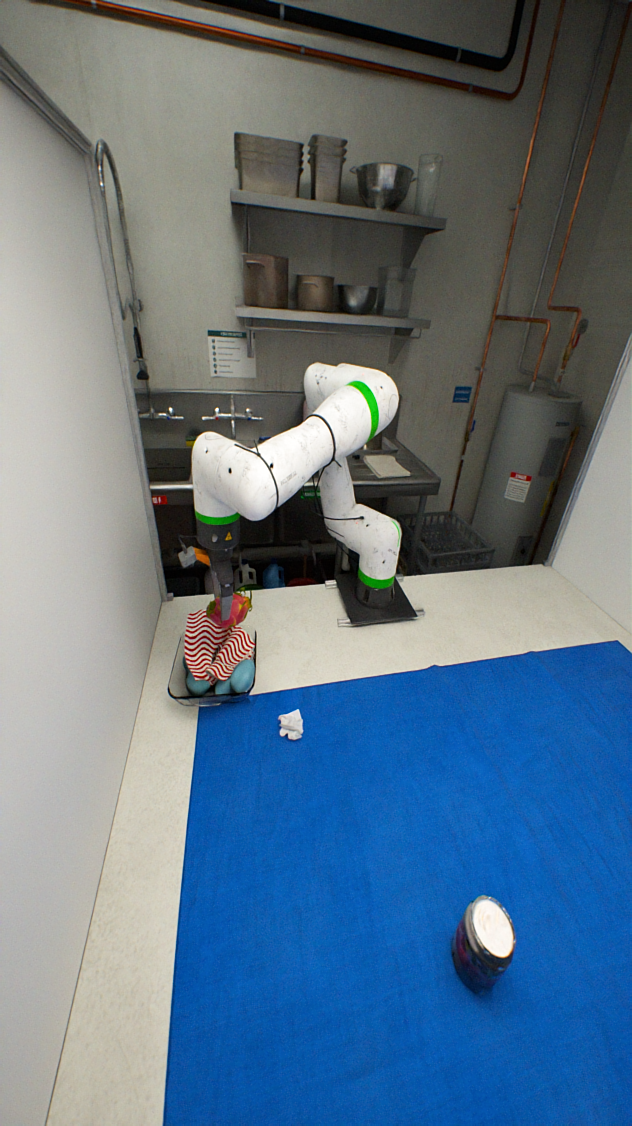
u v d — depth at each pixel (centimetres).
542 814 80.3
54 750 53.9
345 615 127.3
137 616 98.0
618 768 89.6
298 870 69.7
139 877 67.5
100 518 75.8
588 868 72.9
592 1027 56.5
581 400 220.2
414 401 248.7
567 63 188.1
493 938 54.8
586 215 221.2
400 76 176.7
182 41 157.2
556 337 250.5
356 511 123.4
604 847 76.0
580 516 146.0
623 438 128.2
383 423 89.4
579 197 212.6
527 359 253.0
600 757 91.7
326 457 78.1
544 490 238.8
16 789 44.9
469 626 126.9
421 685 105.7
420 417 254.6
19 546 47.9
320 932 63.1
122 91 159.7
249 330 209.2
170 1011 55.2
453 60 175.9
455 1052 53.8
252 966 59.4
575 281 236.9
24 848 45.8
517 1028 56.0
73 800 58.7
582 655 119.1
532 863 72.8
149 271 188.4
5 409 46.5
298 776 83.4
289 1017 55.4
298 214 191.4
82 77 155.5
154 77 159.9
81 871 60.2
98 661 71.2
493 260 221.0
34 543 51.4
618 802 83.3
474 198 205.0
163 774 82.0
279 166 163.1
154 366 207.2
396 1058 53.0
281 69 167.1
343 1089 50.7
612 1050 54.9
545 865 72.0
